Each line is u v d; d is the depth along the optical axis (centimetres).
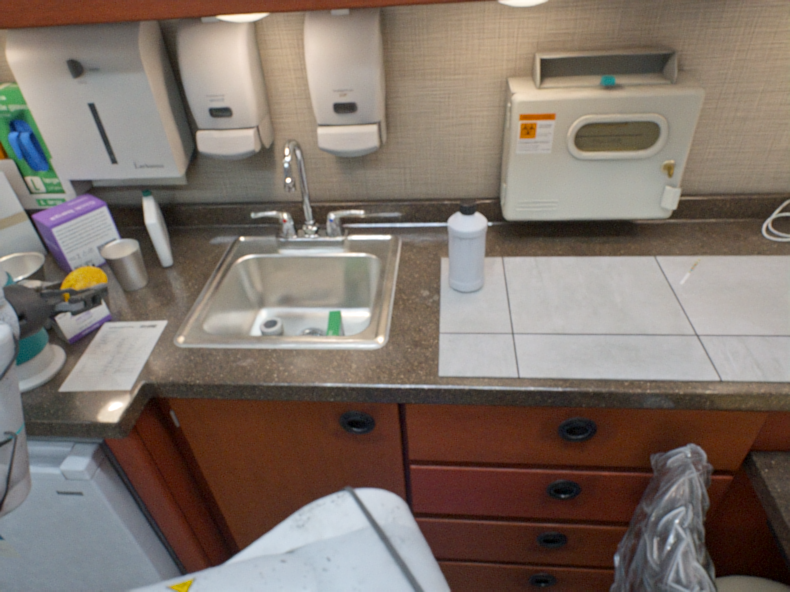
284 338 96.6
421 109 112.3
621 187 106.3
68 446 93.6
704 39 99.8
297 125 116.7
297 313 125.9
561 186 107.2
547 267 109.3
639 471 97.4
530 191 108.5
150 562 110.2
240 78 101.8
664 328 92.7
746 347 87.9
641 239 115.9
